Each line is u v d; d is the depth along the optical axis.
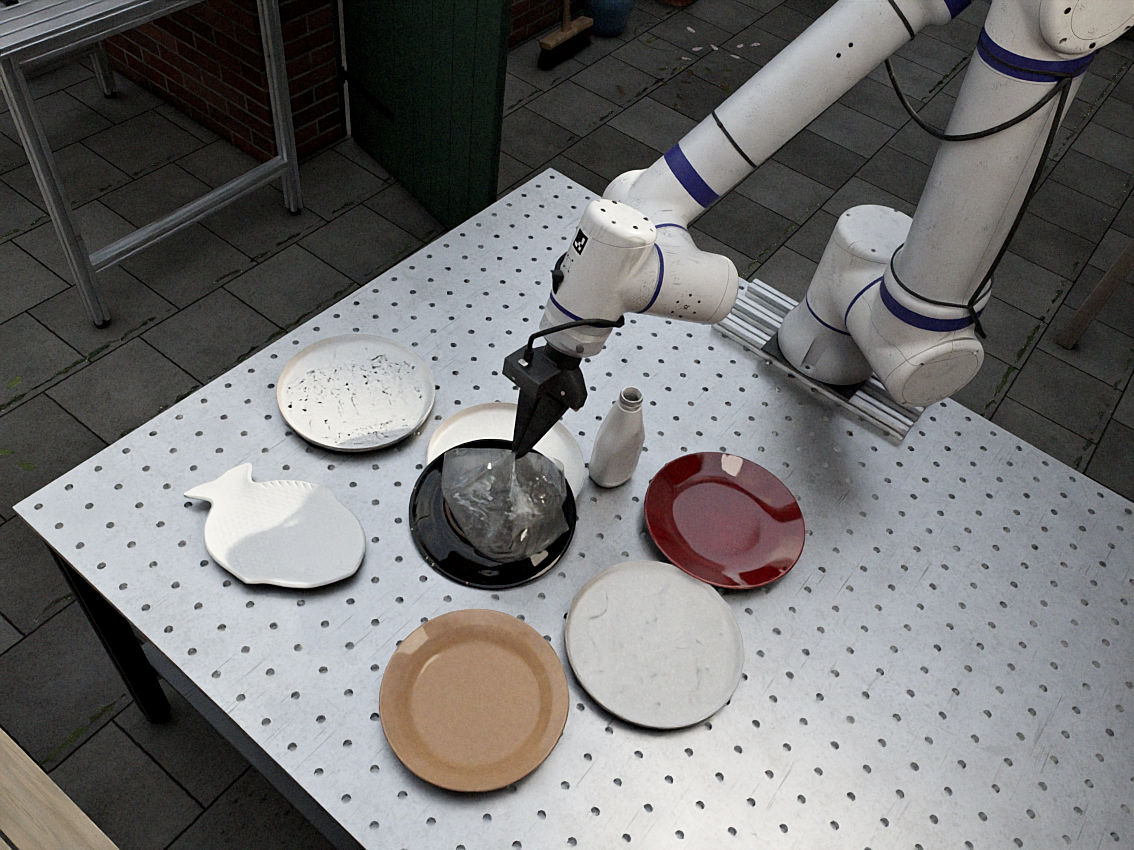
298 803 1.720
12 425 2.460
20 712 1.998
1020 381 3.028
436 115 2.892
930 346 1.439
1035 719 1.390
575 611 1.400
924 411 1.772
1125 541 1.627
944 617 1.485
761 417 1.713
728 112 1.263
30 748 1.954
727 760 1.294
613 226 1.154
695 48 4.169
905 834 1.259
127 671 1.802
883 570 1.528
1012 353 3.111
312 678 1.299
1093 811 1.311
